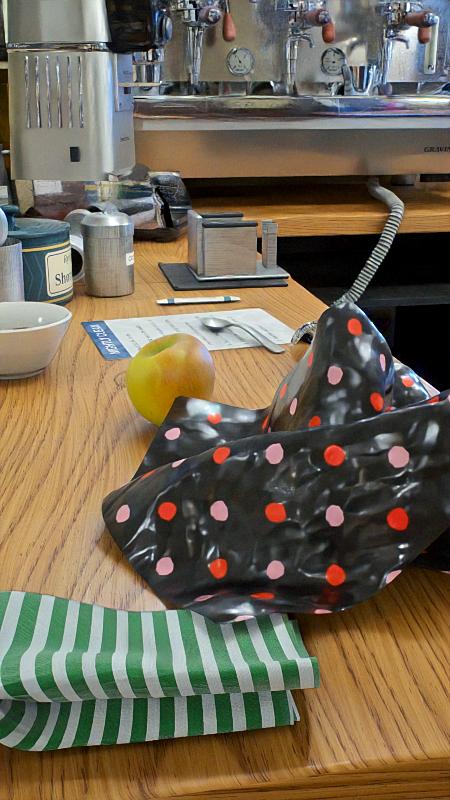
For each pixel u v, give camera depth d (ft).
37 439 2.141
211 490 1.519
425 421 1.401
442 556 1.552
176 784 1.084
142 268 4.151
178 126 5.599
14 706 1.158
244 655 1.235
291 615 1.431
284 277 3.867
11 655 1.181
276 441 1.475
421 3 5.938
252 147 5.788
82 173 4.801
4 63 6.952
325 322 1.625
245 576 1.484
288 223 5.802
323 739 1.159
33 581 1.528
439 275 6.948
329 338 1.615
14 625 1.273
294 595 1.409
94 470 1.969
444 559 1.539
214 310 3.376
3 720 1.122
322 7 5.824
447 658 1.324
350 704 1.225
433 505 1.402
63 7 4.577
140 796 1.070
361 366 1.588
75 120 4.728
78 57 4.622
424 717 1.200
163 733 1.143
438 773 1.144
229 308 3.406
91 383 2.545
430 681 1.272
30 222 3.407
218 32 6.182
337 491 1.434
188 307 3.421
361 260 7.542
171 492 1.560
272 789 1.099
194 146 5.709
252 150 5.804
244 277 3.826
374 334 1.646
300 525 1.464
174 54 6.174
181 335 2.179
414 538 1.411
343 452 1.426
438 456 1.396
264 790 1.097
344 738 1.161
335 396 1.600
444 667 1.303
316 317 3.275
